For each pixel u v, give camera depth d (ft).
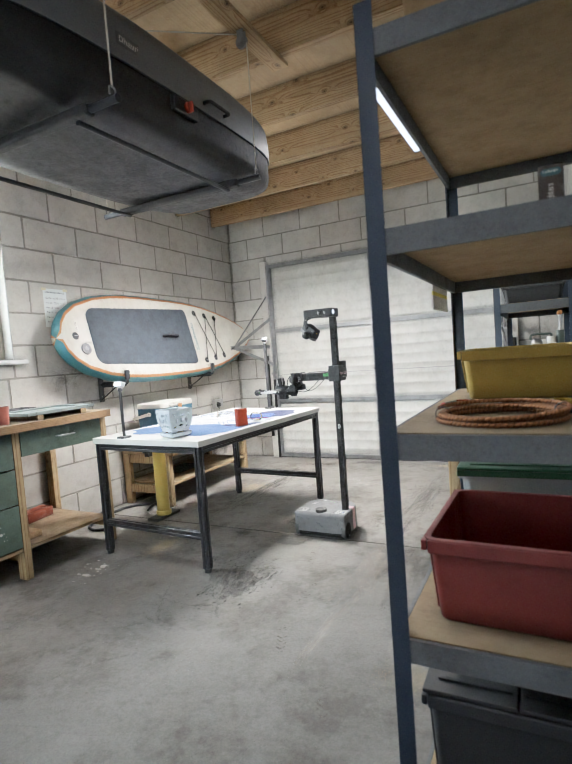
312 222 17.534
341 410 10.229
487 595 3.389
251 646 6.652
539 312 12.394
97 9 5.081
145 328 14.182
